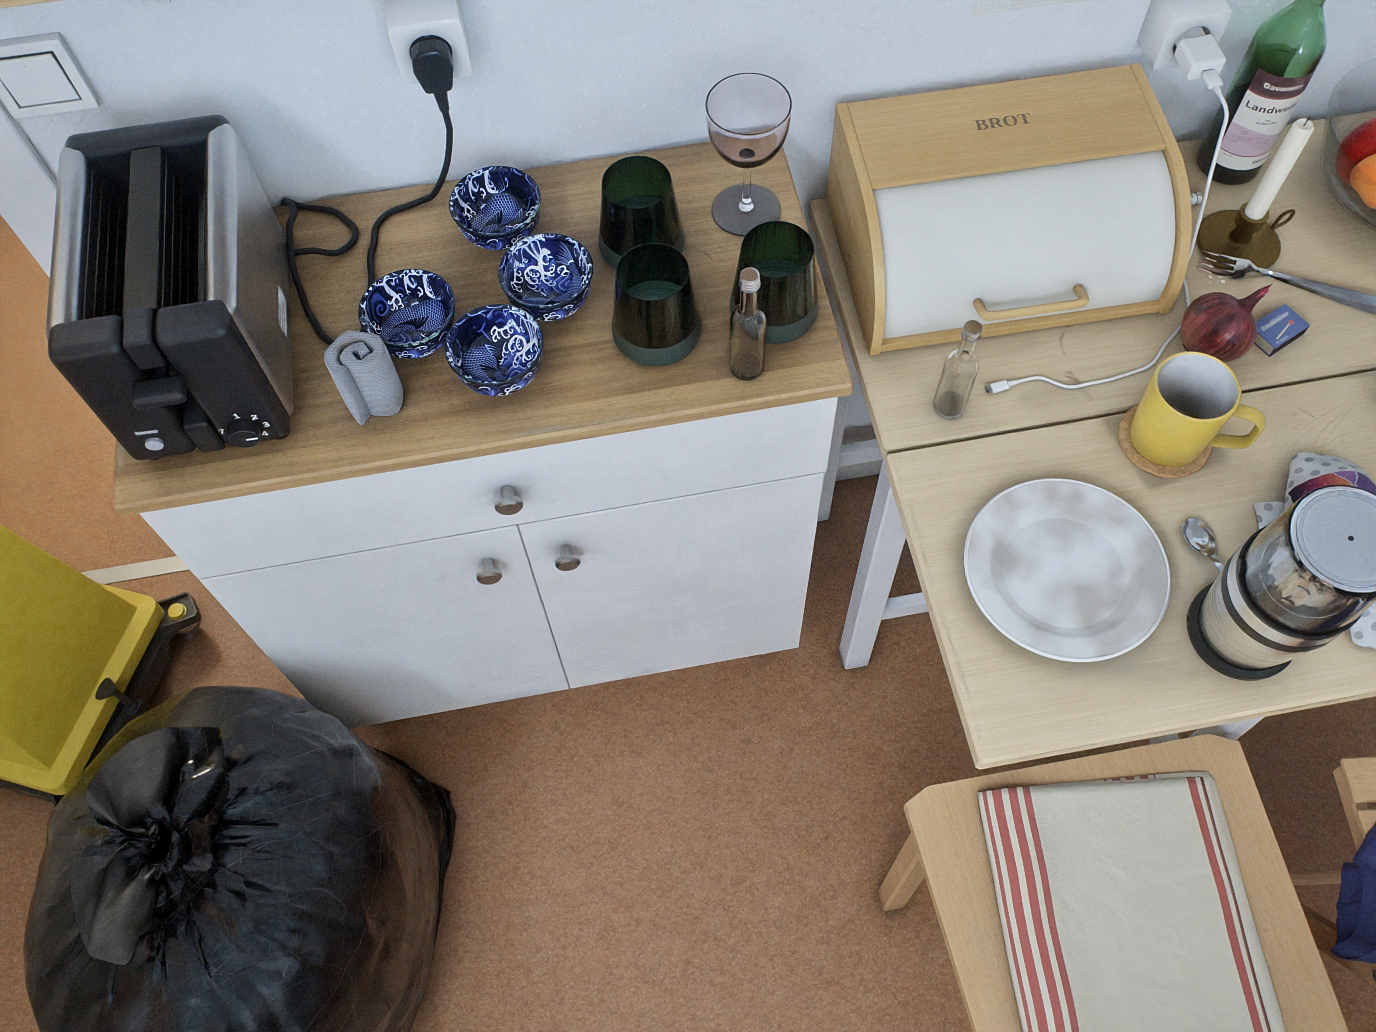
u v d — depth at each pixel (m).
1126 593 1.195
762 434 1.270
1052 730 1.141
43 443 2.195
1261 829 1.378
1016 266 1.285
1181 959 1.308
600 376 1.208
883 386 1.325
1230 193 1.442
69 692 1.756
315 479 1.170
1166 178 1.282
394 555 1.355
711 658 1.807
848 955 1.750
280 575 1.348
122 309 1.134
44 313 2.334
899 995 1.724
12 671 1.643
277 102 1.220
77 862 1.218
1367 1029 1.690
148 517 1.197
